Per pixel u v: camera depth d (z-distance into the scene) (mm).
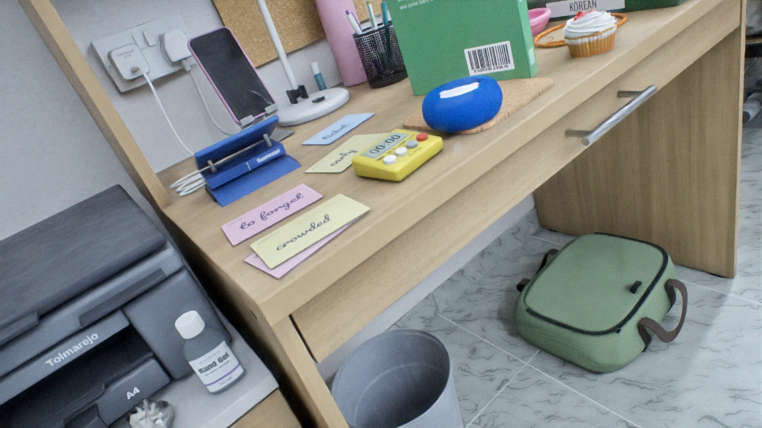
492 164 487
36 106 733
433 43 666
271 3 898
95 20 755
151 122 833
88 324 442
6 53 699
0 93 704
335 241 407
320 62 1003
